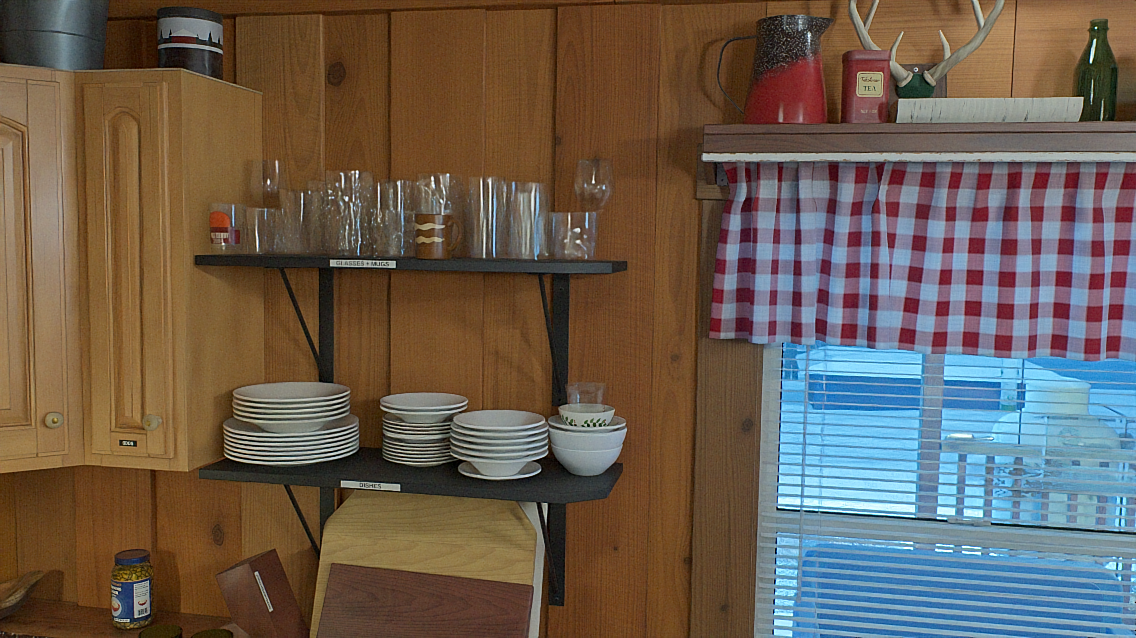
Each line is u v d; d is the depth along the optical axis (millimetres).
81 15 1935
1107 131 1631
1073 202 1738
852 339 1841
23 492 2328
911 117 1710
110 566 2275
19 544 2342
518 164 2026
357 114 2087
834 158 1718
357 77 2081
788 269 1855
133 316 1852
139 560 2162
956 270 1794
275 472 1880
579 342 2012
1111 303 1755
